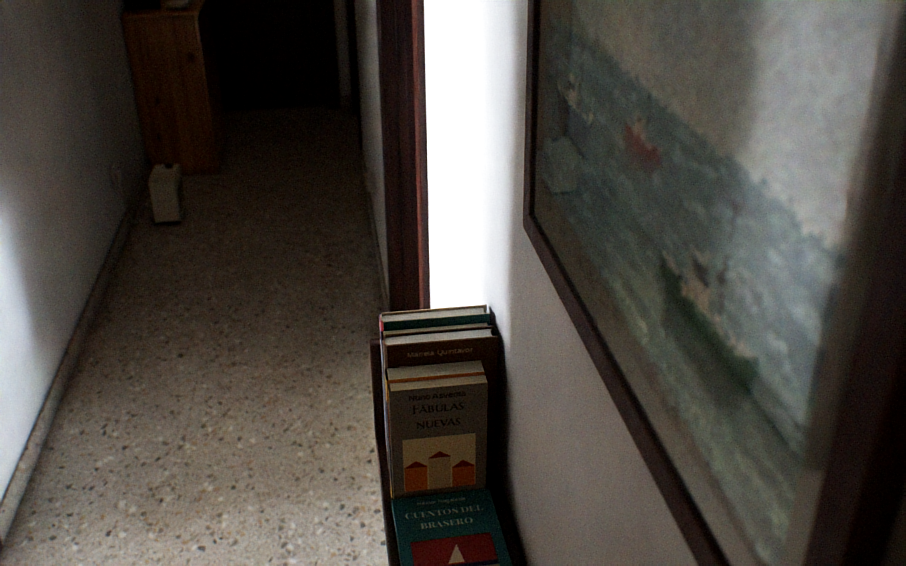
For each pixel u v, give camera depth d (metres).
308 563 2.333
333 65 5.628
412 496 1.052
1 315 2.545
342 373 3.104
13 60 2.802
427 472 1.038
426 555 0.964
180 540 2.410
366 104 4.013
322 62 5.686
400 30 2.547
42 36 3.112
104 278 3.646
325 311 3.482
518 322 0.920
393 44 2.574
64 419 2.888
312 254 3.920
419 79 1.588
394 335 1.020
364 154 4.684
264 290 3.636
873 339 0.275
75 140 3.421
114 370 3.135
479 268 1.148
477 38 1.035
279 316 3.452
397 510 1.026
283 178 4.712
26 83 2.908
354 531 2.433
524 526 0.972
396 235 2.861
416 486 1.046
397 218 2.834
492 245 1.039
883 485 0.289
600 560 0.675
